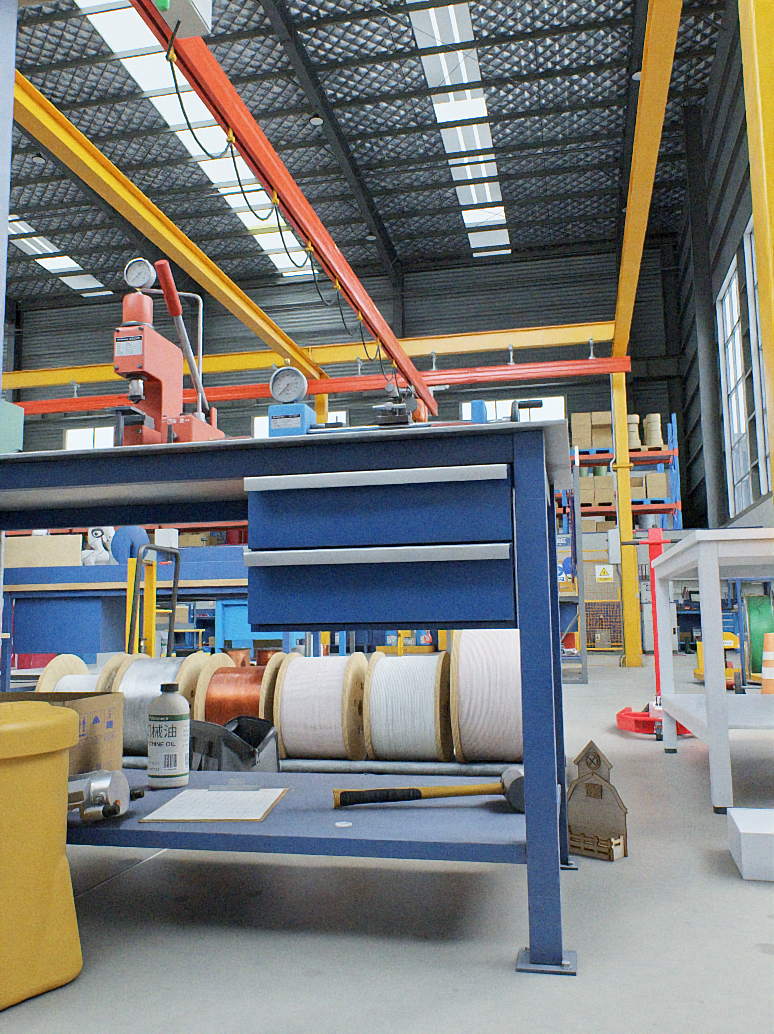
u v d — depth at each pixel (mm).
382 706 3009
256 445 1550
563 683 7958
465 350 11407
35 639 5175
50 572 5140
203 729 2642
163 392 1899
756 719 2632
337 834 1480
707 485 25263
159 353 1888
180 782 1938
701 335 25806
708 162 26586
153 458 1616
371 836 1463
